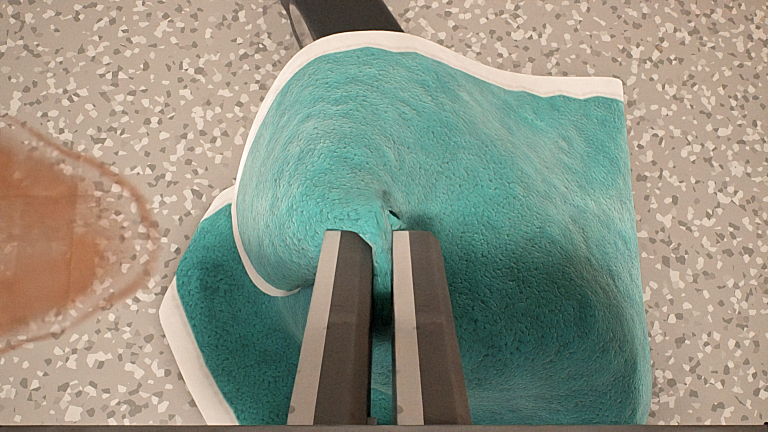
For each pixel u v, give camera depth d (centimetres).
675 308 20.6
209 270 18.9
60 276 18.9
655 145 21.9
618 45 22.7
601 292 15.3
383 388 14.1
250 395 18.6
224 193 19.5
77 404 18.2
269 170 14.4
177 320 18.7
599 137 19.5
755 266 21.2
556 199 16.5
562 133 18.9
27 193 19.4
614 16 22.9
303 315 15.5
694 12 23.2
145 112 20.4
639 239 21.1
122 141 20.1
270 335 19.0
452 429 5.7
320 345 8.5
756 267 21.2
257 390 18.6
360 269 10.5
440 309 9.3
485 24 22.3
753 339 20.7
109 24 21.0
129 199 19.7
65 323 18.7
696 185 21.7
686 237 21.2
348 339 8.6
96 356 18.6
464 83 17.5
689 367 20.2
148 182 19.9
